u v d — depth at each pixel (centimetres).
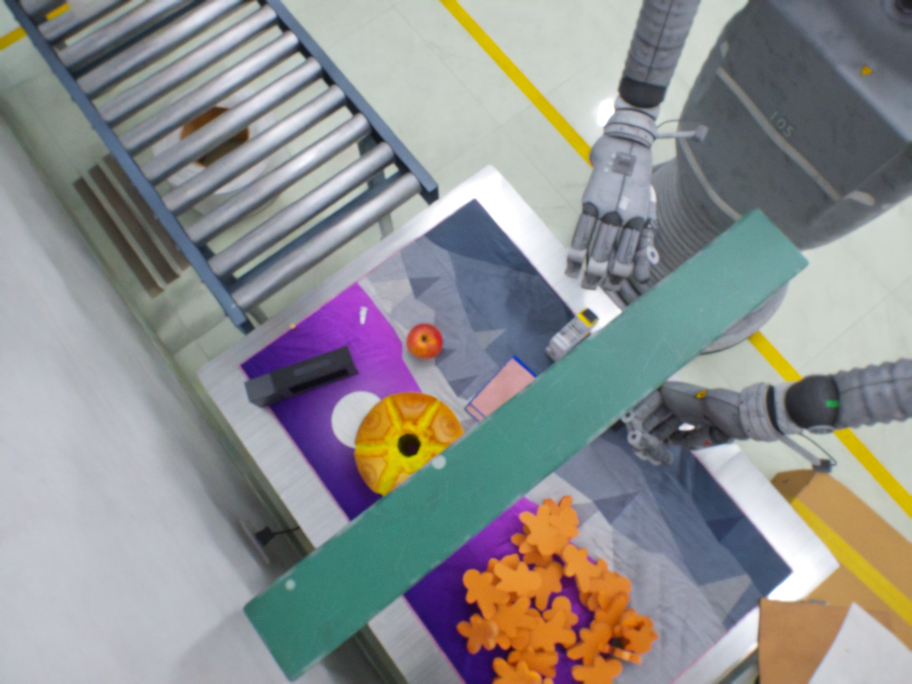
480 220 141.4
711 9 246.8
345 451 129.4
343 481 128.0
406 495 73.3
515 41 243.3
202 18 158.1
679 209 171.7
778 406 101.6
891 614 171.0
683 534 125.6
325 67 154.0
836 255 222.9
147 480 124.8
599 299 137.1
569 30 244.5
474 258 139.3
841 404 95.1
